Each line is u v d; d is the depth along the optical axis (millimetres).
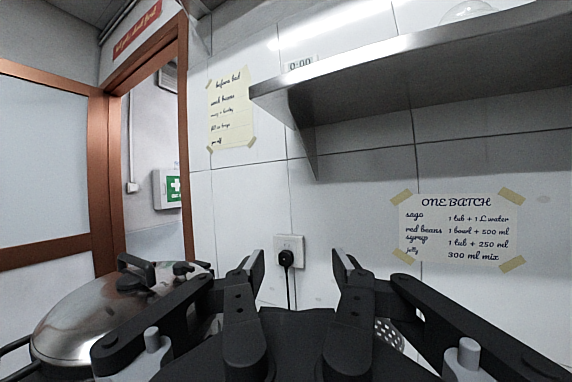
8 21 798
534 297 258
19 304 728
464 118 313
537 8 128
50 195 896
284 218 501
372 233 397
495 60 186
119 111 1275
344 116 386
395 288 77
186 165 698
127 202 1405
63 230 937
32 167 831
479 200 303
